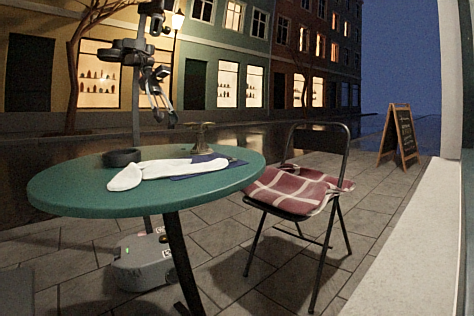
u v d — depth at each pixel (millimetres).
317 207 778
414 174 2634
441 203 527
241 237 1159
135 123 791
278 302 709
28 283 165
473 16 960
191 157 524
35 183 186
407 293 237
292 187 948
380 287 252
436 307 208
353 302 223
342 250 1143
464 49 918
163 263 642
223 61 9522
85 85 4665
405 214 479
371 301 225
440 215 463
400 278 269
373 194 2029
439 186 651
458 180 694
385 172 2741
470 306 148
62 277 439
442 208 498
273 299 722
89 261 580
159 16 767
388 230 1375
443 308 205
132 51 558
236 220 1357
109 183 256
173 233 435
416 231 402
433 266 290
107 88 5384
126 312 441
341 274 934
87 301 406
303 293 783
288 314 653
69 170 270
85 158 357
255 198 819
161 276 621
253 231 1251
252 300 693
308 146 1202
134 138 783
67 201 177
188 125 552
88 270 533
